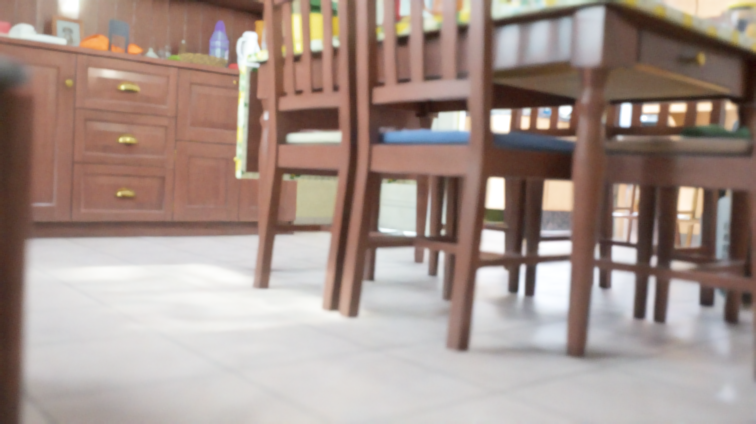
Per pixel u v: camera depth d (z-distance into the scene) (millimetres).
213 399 1091
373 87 1745
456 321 1476
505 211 2830
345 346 1472
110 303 1781
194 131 3491
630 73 1621
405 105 2849
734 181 1391
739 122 1943
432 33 1804
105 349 1344
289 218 3883
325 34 1876
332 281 1816
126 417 991
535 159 1598
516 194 2274
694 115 2241
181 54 3581
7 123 785
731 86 1849
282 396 1124
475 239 1476
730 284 1397
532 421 1066
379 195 2374
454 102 2806
